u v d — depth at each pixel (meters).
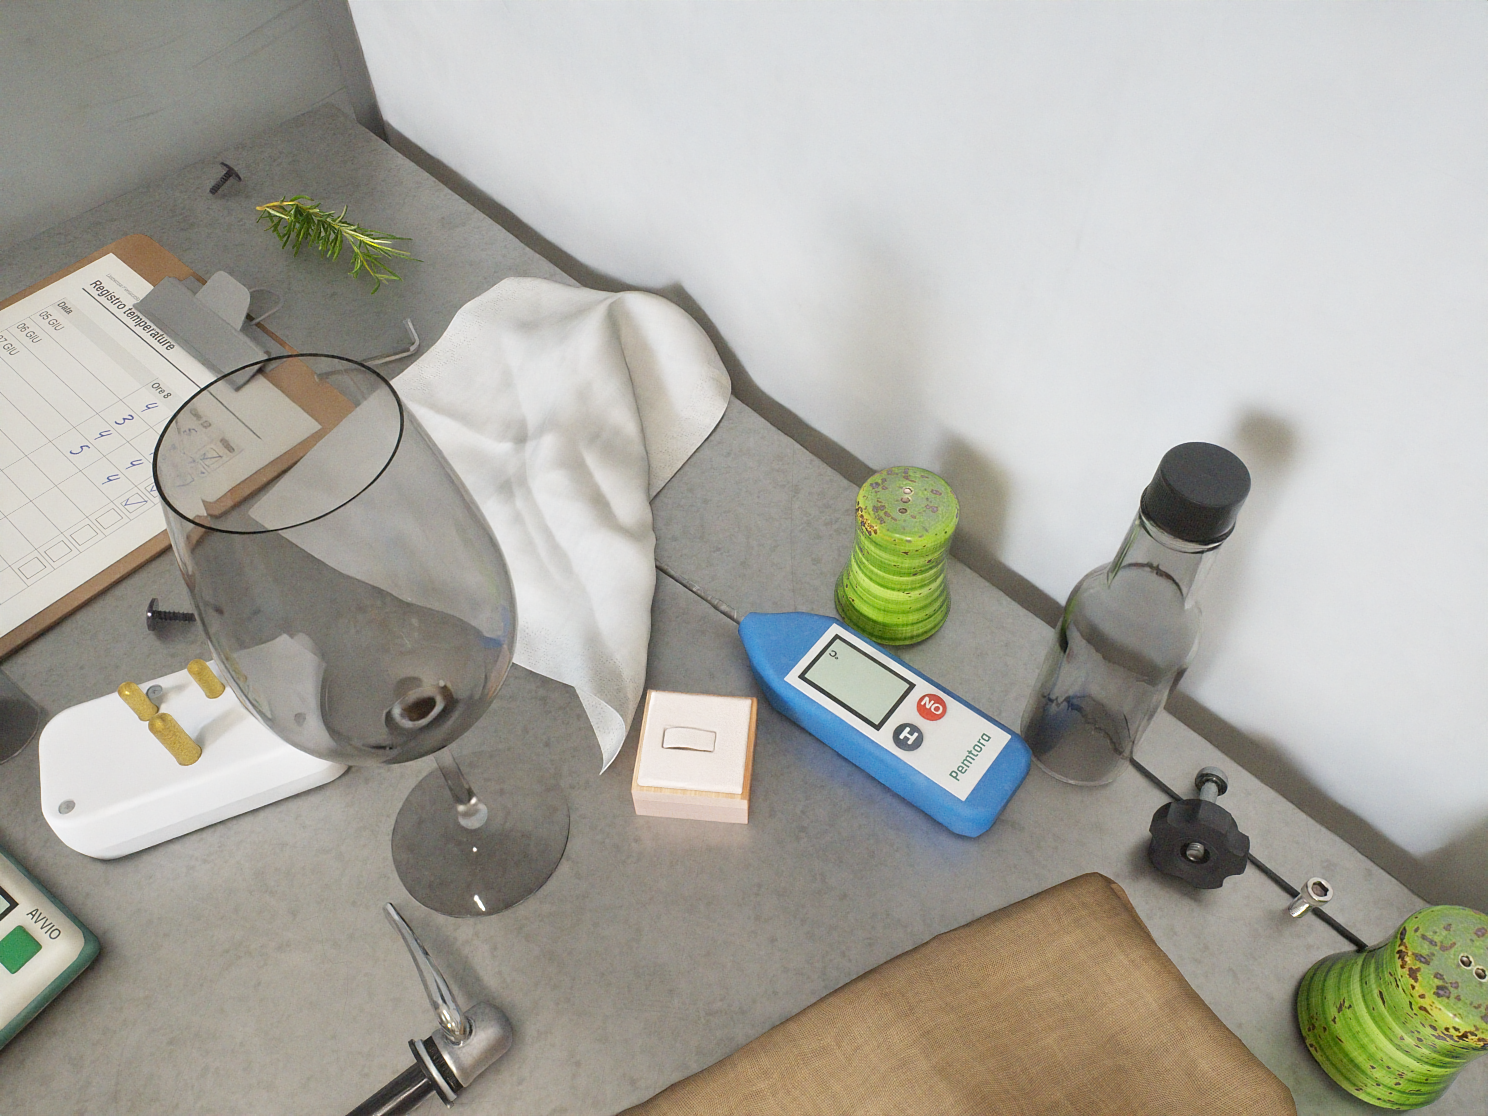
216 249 0.659
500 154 0.662
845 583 0.487
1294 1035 0.391
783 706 0.460
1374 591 0.380
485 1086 0.384
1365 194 0.306
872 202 0.451
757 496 0.540
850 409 0.548
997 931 0.397
